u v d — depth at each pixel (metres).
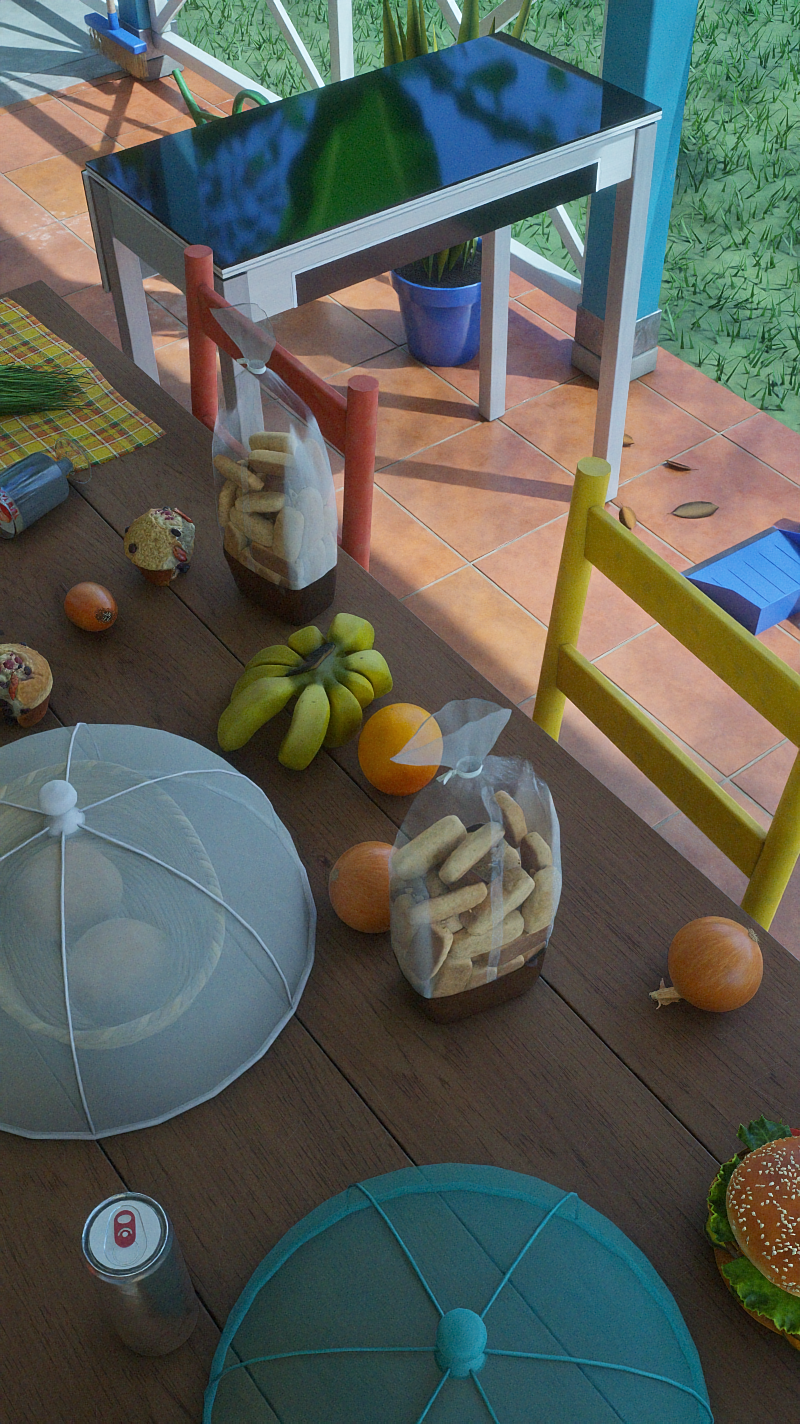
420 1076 1.086
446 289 2.873
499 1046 1.103
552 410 2.942
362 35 4.296
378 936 1.174
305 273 1.962
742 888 2.112
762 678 1.243
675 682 2.404
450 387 3.003
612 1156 1.039
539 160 2.084
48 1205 1.018
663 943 1.166
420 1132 1.054
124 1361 0.943
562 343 3.114
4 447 1.638
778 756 2.288
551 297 3.244
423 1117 1.063
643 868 1.218
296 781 1.289
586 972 1.148
